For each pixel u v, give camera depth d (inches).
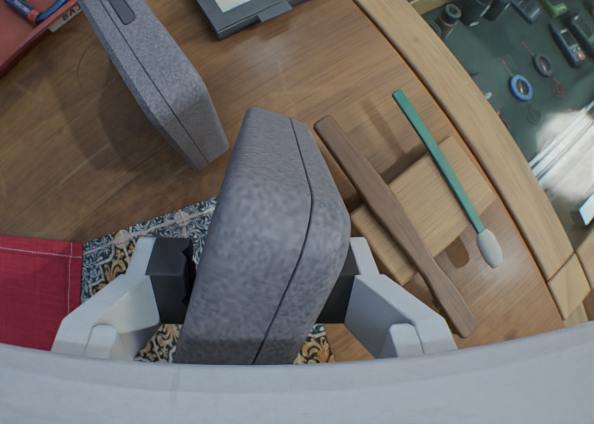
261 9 9.43
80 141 9.51
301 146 4.45
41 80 9.70
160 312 3.75
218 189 9.45
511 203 9.65
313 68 9.87
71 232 9.23
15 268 8.94
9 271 8.92
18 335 8.70
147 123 9.60
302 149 4.34
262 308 3.05
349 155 8.55
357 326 3.81
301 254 2.90
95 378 2.11
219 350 3.24
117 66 5.68
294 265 2.90
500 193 9.75
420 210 8.72
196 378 2.23
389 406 2.11
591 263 9.53
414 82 9.92
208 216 9.29
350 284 3.71
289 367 2.39
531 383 2.17
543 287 9.37
